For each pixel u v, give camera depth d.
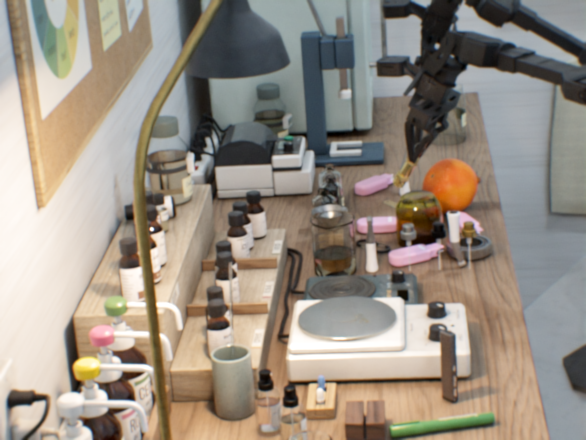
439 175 2.434
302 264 2.305
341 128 2.937
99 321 1.845
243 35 1.517
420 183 2.641
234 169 2.607
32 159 1.735
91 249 2.044
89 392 1.595
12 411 1.562
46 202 1.762
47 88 1.786
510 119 3.246
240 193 2.624
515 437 1.735
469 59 2.101
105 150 2.163
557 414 1.956
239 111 2.938
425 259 2.276
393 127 2.991
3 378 1.534
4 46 1.653
